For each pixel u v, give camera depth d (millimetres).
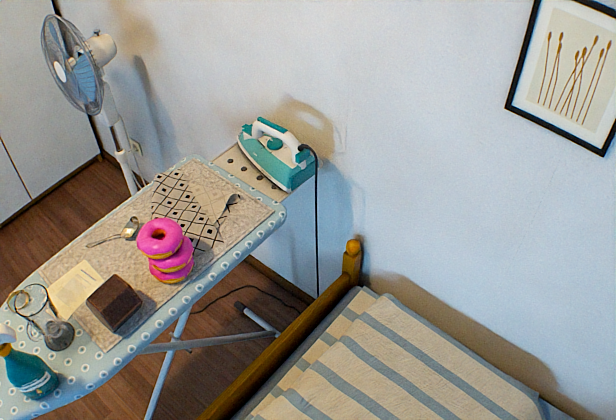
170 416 1670
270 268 2071
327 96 1219
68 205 2417
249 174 1298
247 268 2145
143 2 1494
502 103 900
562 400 1299
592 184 860
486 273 1218
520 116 889
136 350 928
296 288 2005
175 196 1202
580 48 716
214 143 1744
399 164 1198
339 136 1282
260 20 1202
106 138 2501
